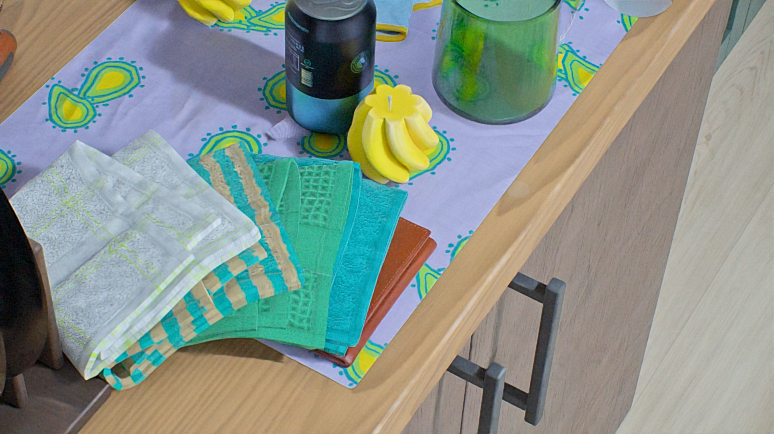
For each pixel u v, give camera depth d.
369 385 1.000
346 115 1.107
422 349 1.018
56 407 0.968
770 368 2.057
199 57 1.172
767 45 2.426
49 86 1.149
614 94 1.163
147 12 1.200
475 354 1.191
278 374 1.003
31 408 0.967
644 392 2.028
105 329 0.964
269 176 1.056
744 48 2.421
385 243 1.038
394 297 1.031
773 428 2.001
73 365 0.988
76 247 1.012
